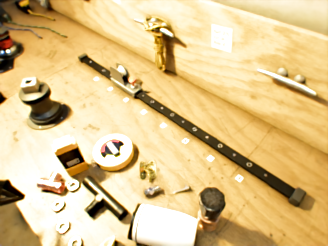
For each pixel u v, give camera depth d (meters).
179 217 0.547
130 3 0.977
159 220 0.539
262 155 0.737
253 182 0.680
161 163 0.739
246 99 0.828
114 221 0.630
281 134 0.786
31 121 0.887
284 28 0.608
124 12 1.039
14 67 1.138
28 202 0.679
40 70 1.109
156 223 0.536
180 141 0.791
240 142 0.775
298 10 0.598
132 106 0.915
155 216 0.546
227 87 0.859
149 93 0.959
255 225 0.603
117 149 0.737
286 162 0.717
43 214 0.654
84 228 0.622
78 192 0.691
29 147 0.811
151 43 1.027
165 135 0.812
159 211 0.559
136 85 0.931
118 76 0.938
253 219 0.613
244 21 0.673
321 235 0.579
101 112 0.903
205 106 0.892
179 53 0.937
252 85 0.777
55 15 1.497
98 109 0.914
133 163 0.745
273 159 0.726
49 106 0.861
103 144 0.764
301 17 0.602
